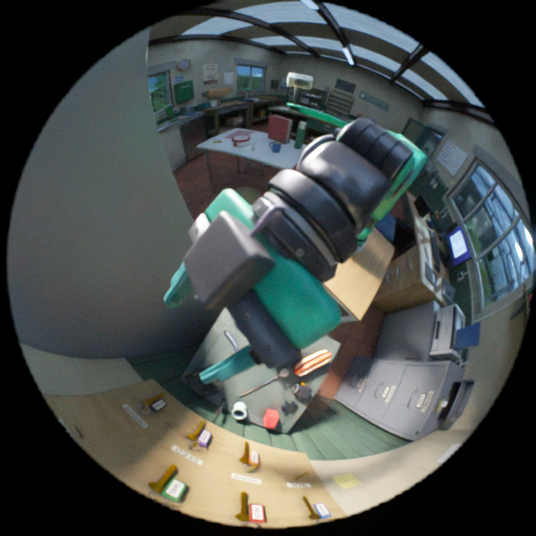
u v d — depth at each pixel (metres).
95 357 0.126
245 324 0.075
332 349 0.444
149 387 0.204
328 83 2.154
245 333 0.074
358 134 0.062
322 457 0.166
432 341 0.564
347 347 1.206
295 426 0.376
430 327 0.628
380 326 1.304
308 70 1.922
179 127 1.514
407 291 0.919
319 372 0.407
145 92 0.054
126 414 0.075
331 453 0.185
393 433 0.239
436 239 0.999
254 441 0.220
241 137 1.147
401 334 0.917
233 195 0.094
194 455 0.082
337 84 2.048
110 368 0.153
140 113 0.078
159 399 0.191
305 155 0.091
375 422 0.407
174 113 1.512
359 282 0.644
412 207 1.134
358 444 0.222
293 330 0.064
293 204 0.066
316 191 0.059
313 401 0.790
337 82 1.977
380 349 1.071
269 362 0.067
